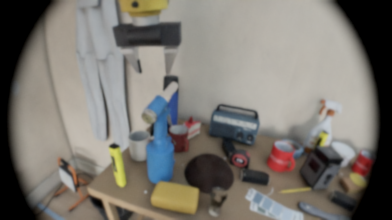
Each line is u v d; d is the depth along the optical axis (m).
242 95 0.812
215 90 0.835
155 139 0.472
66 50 0.957
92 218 1.073
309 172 0.539
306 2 0.571
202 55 0.777
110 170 0.544
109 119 1.110
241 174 0.553
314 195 0.508
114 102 0.929
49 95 1.106
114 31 0.299
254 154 0.697
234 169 0.605
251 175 0.540
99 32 0.765
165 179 0.514
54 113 1.176
